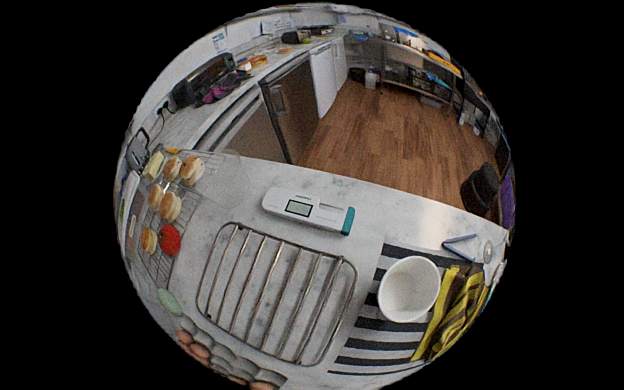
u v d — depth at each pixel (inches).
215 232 12.84
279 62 31.62
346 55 78.78
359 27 53.55
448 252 9.90
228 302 10.14
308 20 56.35
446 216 11.17
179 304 9.43
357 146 61.80
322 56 48.58
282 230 12.36
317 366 7.36
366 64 81.83
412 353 6.47
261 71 28.67
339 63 68.49
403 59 54.04
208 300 9.53
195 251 12.21
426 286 7.78
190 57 21.80
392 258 10.52
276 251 11.71
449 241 9.89
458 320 5.93
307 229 12.20
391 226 11.56
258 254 10.98
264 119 36.26
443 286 8.55
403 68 65.28
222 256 11.09
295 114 47.01
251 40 38.45
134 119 14.07
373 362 6.92
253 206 13.51
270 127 39.55
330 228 11.41
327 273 10.69
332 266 10.86
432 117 67.95
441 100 62.04
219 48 30.20
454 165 53.87
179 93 24.49
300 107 47.94
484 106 37.29
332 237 11.75
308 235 12.00
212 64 25.99
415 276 8.97
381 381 5.12
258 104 32.39
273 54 37.14
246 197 13.97
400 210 11.99
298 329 9.05
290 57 34.20
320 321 9.22
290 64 34.64
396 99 75.81
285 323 9.31
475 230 10.02
